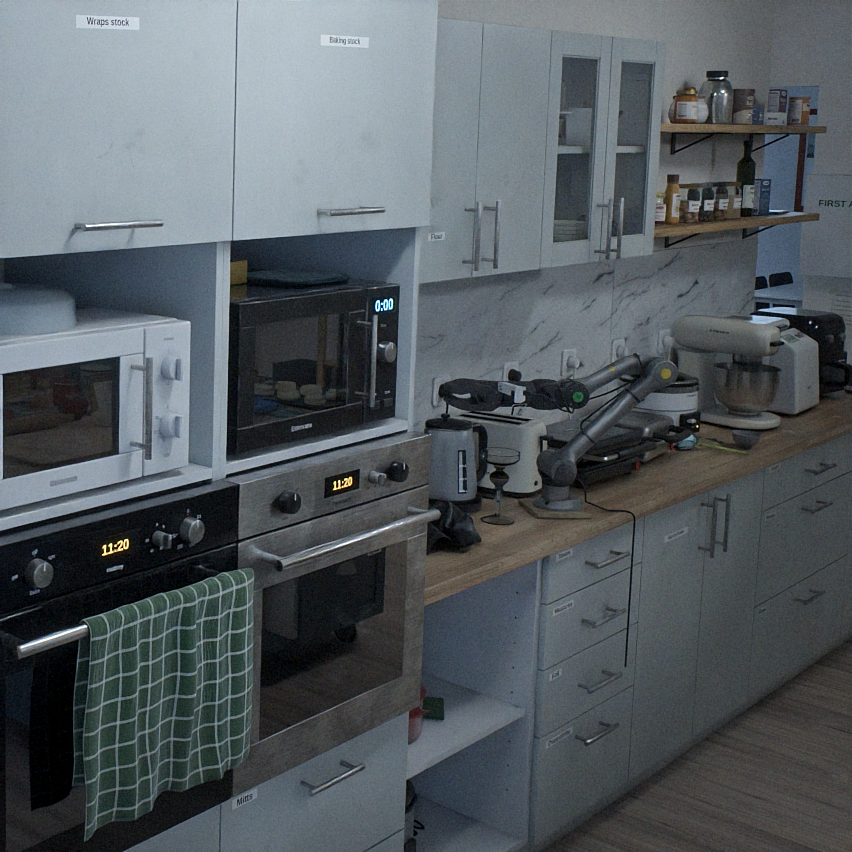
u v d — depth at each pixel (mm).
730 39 4993
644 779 3899
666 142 4727
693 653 3893
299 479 2476
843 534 4660
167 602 2172
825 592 4467
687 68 4778
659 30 4604
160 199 2192
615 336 4600
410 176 2659
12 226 1988
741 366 4555
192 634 2201
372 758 2783
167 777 2237
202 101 2234
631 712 3651
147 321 2279
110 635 2087
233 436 2420
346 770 2723
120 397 2203
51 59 2005
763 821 3677
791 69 6281
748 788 3862
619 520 3437
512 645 3324
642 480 3757
